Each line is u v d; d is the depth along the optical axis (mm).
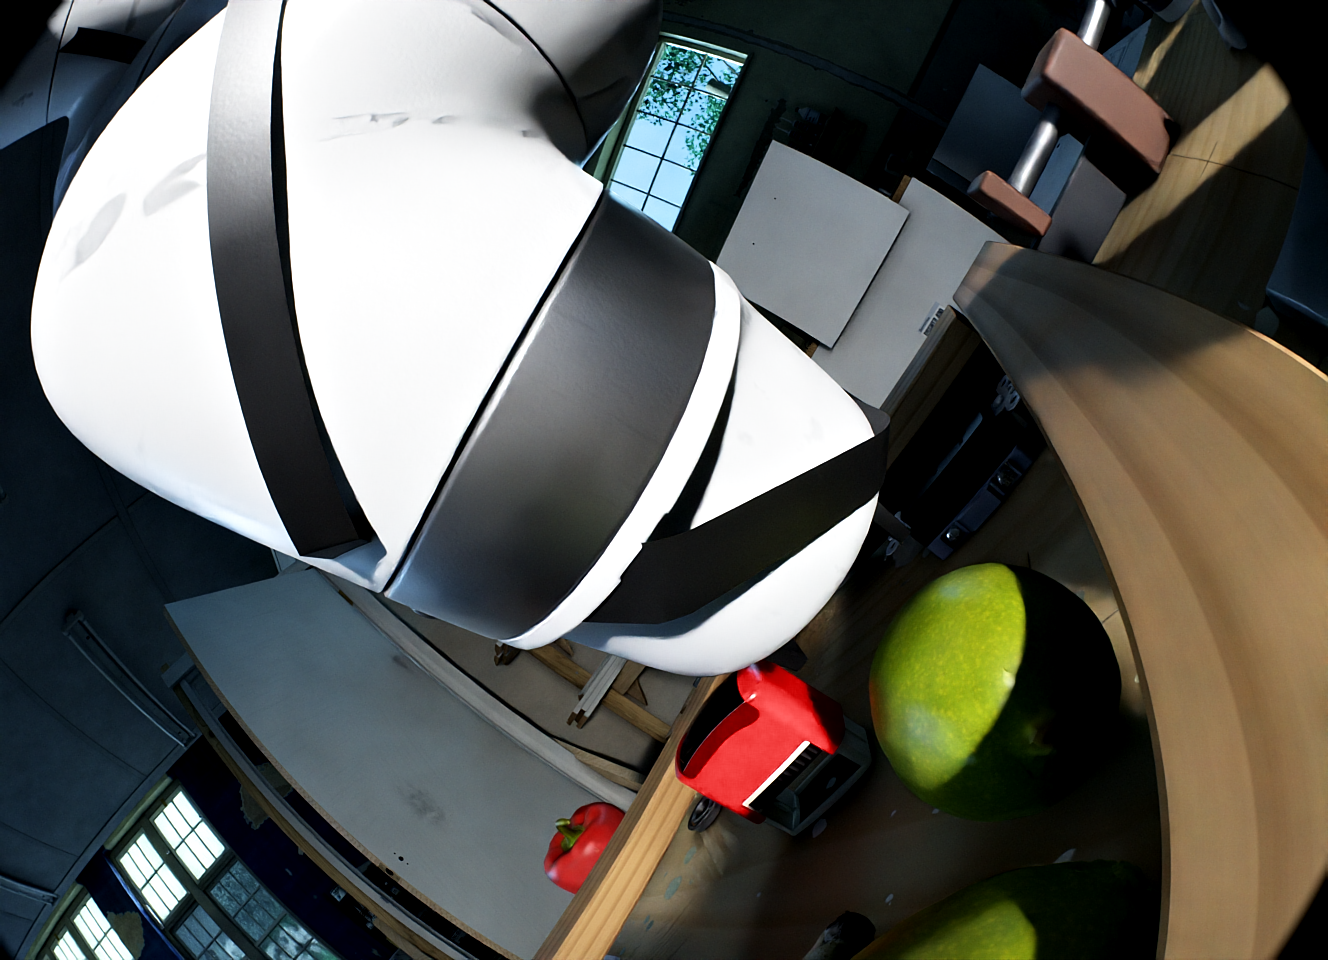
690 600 65
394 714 1291
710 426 58
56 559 1143
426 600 63
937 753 76
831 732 175
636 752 1748
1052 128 135
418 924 996
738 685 187
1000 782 65
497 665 1710
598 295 51
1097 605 101
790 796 209
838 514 81
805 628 392
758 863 197
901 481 290
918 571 247
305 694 1123
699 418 57
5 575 803
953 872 93
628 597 63
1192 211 78
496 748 1425
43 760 1023
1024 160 156
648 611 64
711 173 3069
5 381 614
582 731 1739
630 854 204
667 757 264
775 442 76
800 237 1015
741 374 71
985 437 187
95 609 1469
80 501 1233
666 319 56
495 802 1218
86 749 1439
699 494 73
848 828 156
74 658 1338
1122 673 79
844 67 2200
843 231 961
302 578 1529
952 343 218
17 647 893
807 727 175
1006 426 187
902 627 96
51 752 1107
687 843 299
